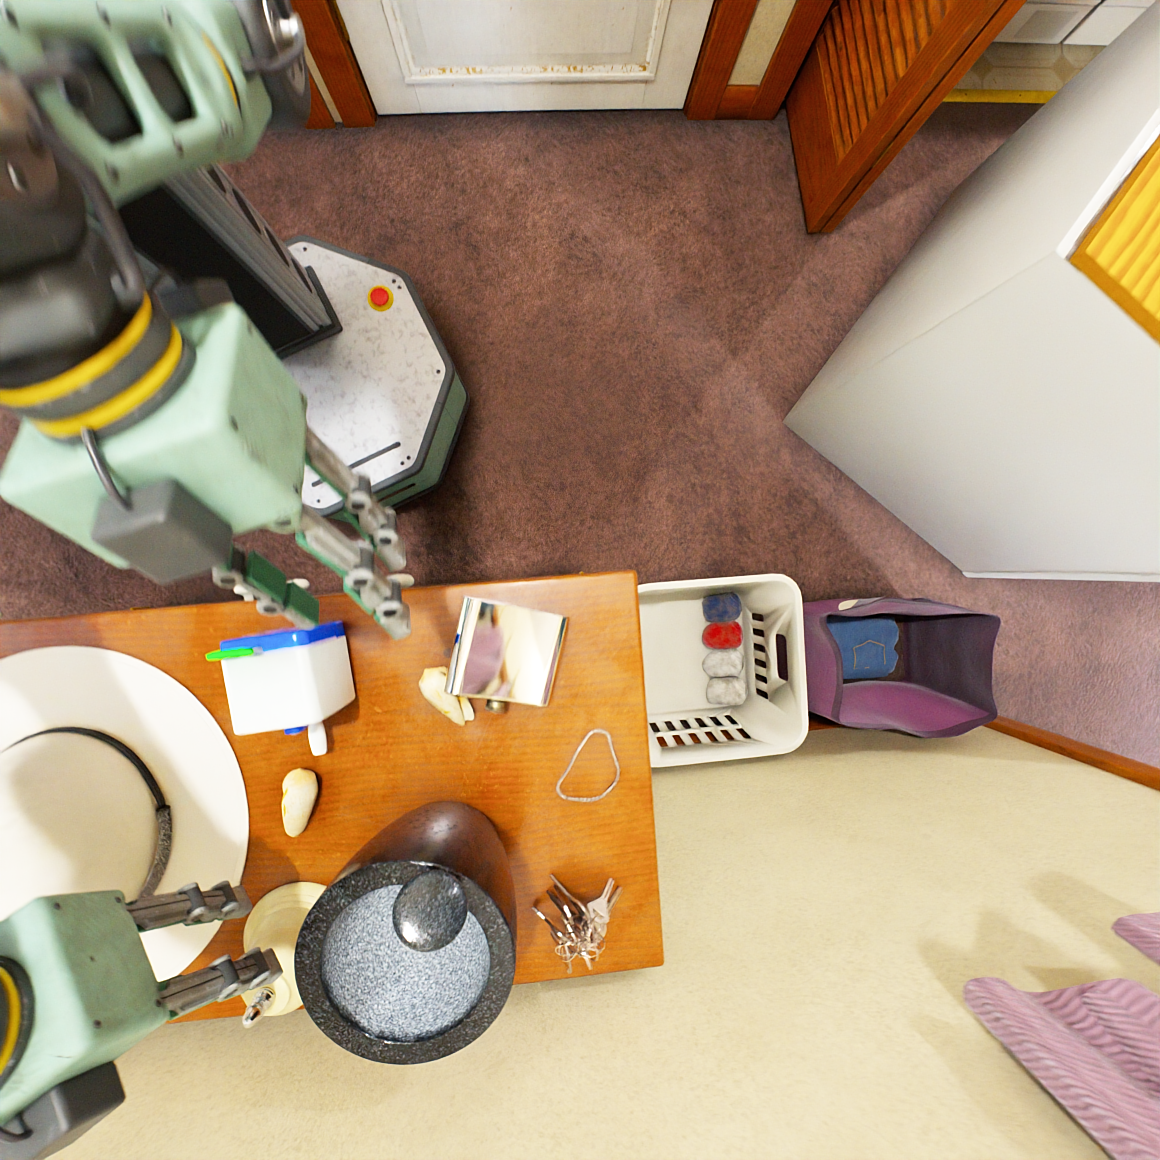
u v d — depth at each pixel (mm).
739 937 623
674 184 1311
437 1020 392
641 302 1320
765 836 844
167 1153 418
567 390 1317
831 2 1031
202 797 501
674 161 1308
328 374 1024
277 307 888
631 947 544
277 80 331
